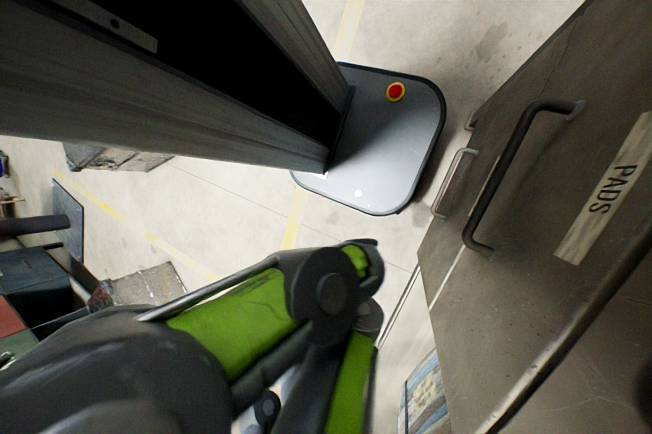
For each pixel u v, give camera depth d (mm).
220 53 208
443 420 412
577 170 144
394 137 531
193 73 193
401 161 535
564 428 90
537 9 559
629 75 128
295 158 428
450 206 448
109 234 1620
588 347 95
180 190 1217
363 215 844
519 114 279
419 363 611
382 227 824
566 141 167
